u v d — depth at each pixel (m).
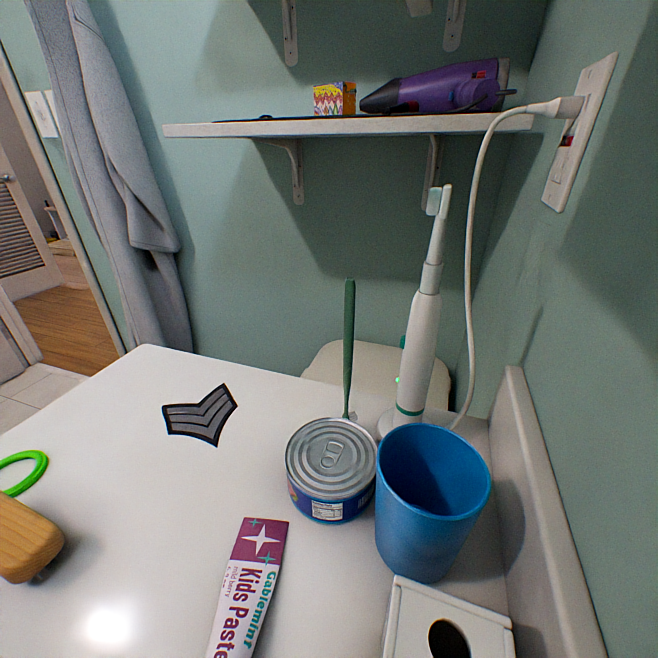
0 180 2.451
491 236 0.667
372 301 0.882
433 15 0.565
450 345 0.868
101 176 0.819
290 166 0.778
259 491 0.296
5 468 0.320
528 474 0.223
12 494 0.293
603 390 0.183
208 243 0.973
